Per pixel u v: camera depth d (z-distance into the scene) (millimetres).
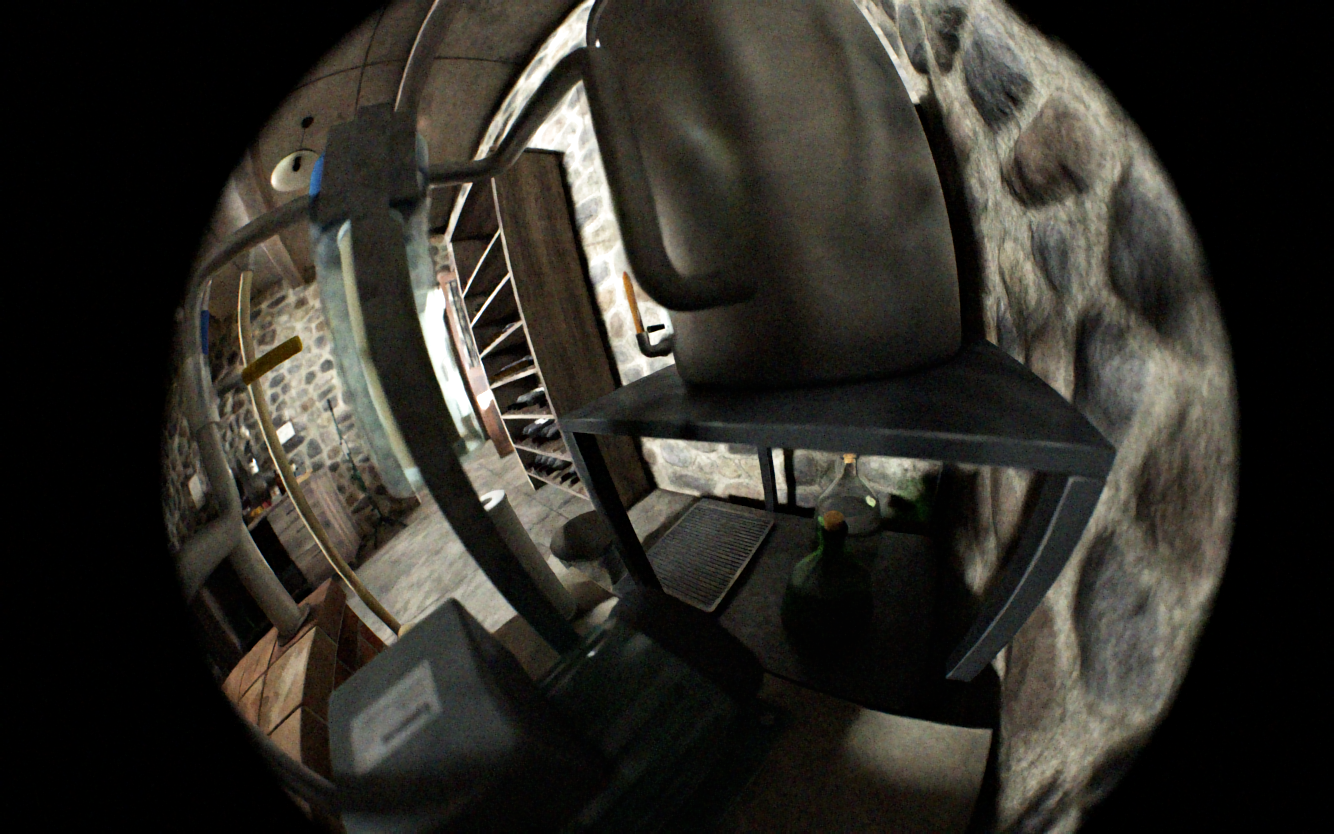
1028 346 226
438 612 121
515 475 2254
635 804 92
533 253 931
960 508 596
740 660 176
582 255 1114
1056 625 109
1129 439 63
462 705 70
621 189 127
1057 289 137
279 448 152
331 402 1371
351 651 192
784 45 101
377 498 1817
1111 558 65
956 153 246
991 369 207
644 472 1540
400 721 52
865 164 154
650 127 197
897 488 819
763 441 221
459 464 160
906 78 239
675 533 976
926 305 206
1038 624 134
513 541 332
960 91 123
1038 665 105
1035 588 119
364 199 67
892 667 420
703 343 303
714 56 122
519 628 389
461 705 69
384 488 1878
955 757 110
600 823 74
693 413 273
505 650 152
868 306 209
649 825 89
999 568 285
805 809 125
